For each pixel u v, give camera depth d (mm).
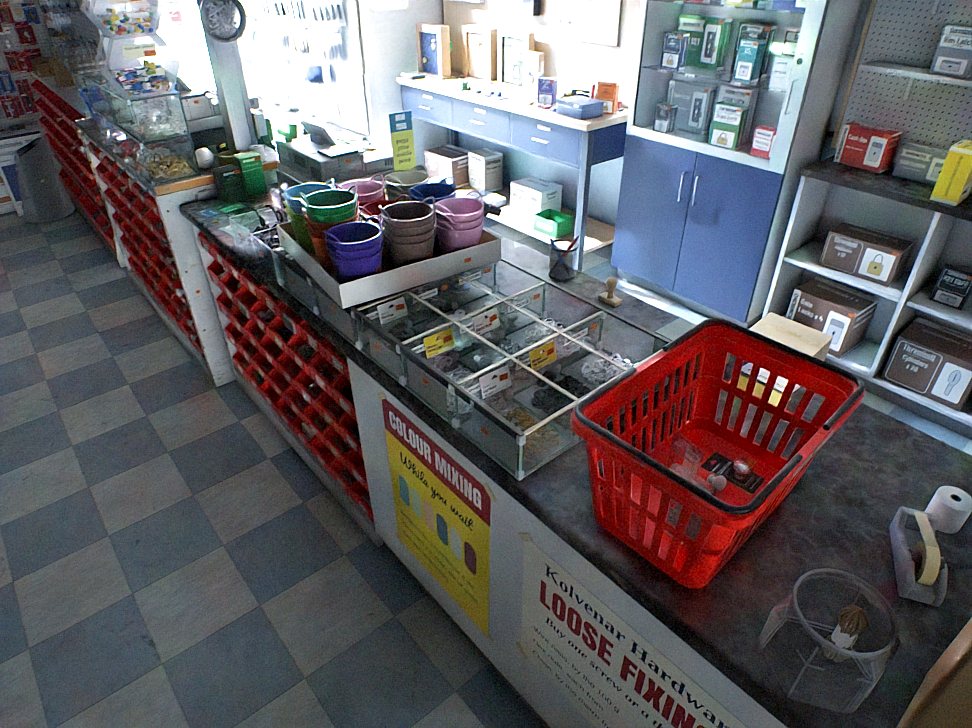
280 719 1589
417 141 4727
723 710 934
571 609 1186
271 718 1591
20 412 2639
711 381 1194
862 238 2564
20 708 1596
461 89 3826
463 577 1558
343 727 1574
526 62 3594
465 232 1539
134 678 1674
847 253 2606
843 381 1010
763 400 1128
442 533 1553
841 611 793
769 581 948
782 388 1353
